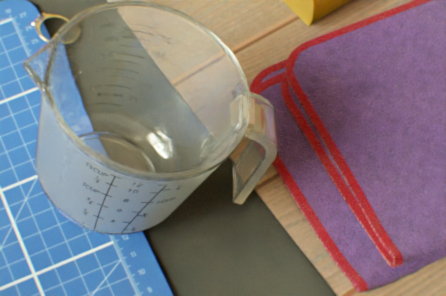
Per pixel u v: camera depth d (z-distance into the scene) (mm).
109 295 484
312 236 498
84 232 501
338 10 568
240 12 568
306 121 524
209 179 518
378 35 549
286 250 497
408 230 489
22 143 528
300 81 534
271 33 561
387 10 557
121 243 498
